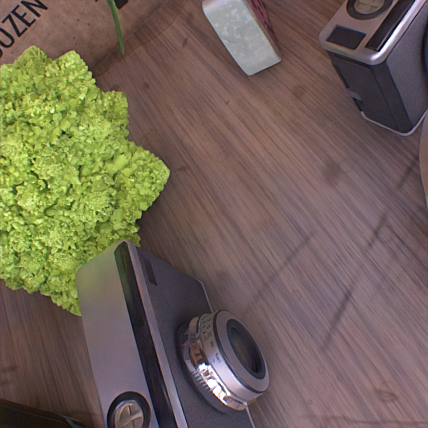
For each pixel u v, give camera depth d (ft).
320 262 0.813
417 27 0.687
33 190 0.790
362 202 0.817
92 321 0.731
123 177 0.877
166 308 0.738
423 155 0.468
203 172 1.034
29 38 1.286
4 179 0.771
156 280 0.764
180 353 0.680
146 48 1.342
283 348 0.783
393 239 0.761
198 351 0.670
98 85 1.389
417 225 0.748
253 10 0.981
